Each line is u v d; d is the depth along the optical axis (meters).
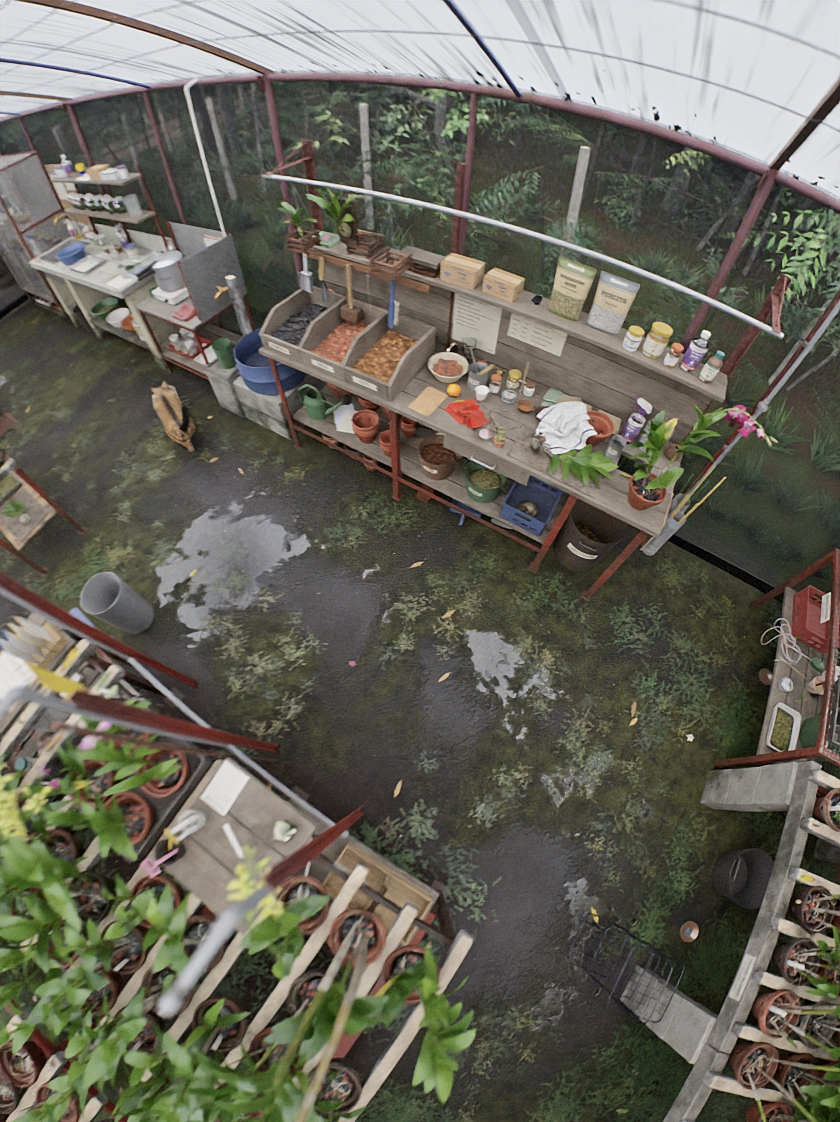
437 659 2.357
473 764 2.083
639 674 2.325
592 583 2.613
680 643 2.420
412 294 2.249
